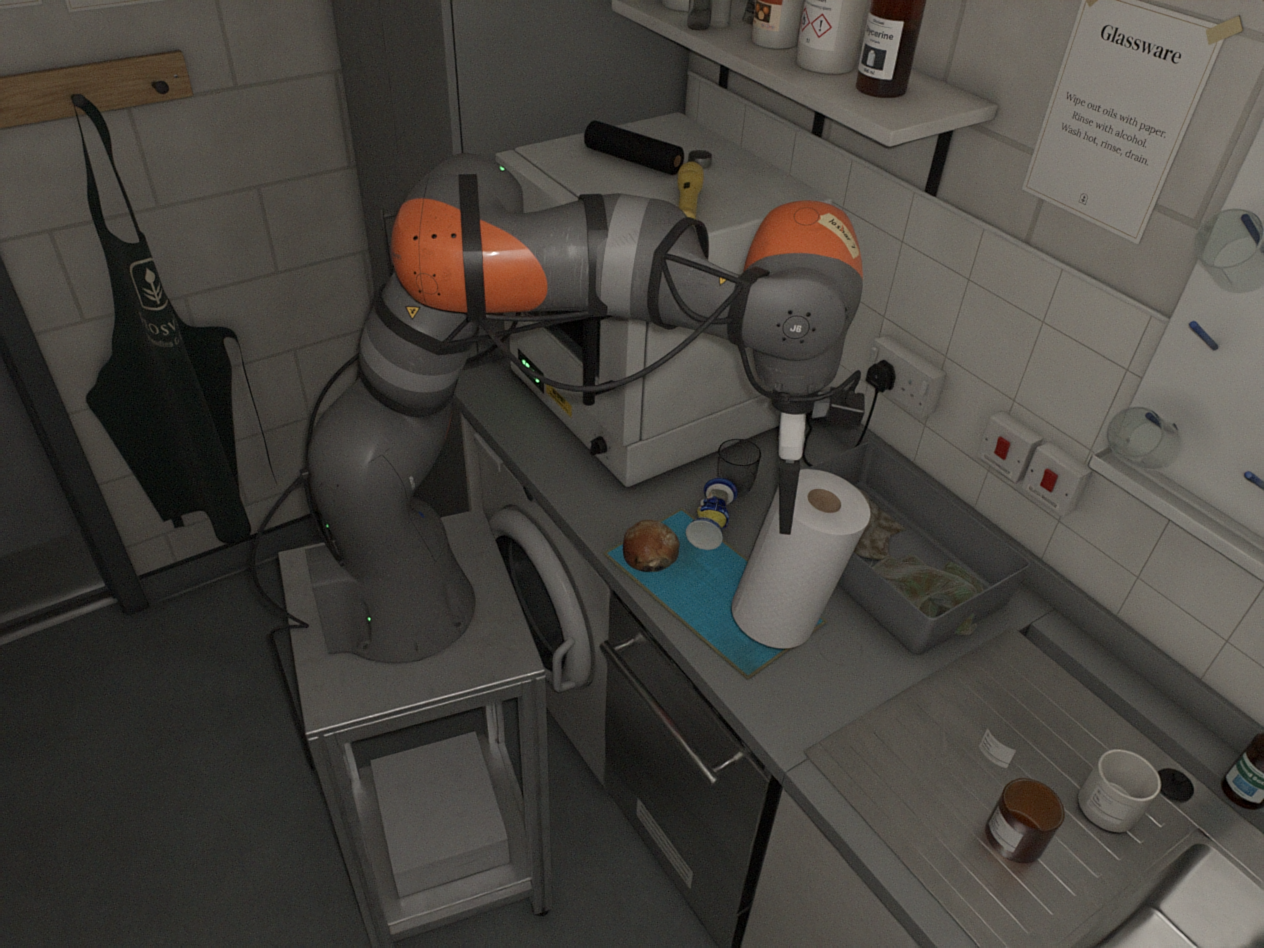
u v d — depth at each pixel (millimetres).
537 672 1592
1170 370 1346
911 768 1423
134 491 2565
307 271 2477
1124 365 1418
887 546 1762
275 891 2181
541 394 2032
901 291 1735
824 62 1511
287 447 2750
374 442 1352
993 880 1300
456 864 2018
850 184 1750
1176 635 1501
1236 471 1316
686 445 1871
